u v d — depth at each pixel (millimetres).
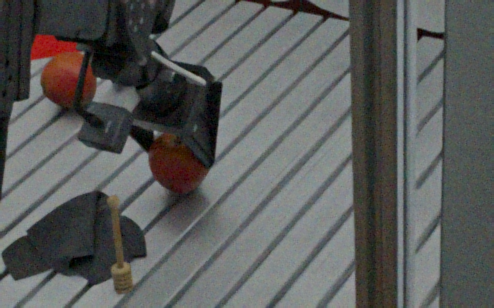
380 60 534
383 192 565
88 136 1381
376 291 600
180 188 1527
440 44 1810
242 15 1912
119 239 1380
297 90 1731
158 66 1407
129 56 1338
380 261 590
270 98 1719
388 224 572
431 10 1826
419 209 1502
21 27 1106
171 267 1440
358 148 560
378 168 566
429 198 1518
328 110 1687
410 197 577
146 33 1343
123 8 1295
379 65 536
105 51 1346
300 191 1544
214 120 1503
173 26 1896
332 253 1445
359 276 594
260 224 1495
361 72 541
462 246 583
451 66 525
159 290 1409
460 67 532
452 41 519
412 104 556
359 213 577
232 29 1879
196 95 1442
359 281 596
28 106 1740
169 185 1525
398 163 556
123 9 1295
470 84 545
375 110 552
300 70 1774
